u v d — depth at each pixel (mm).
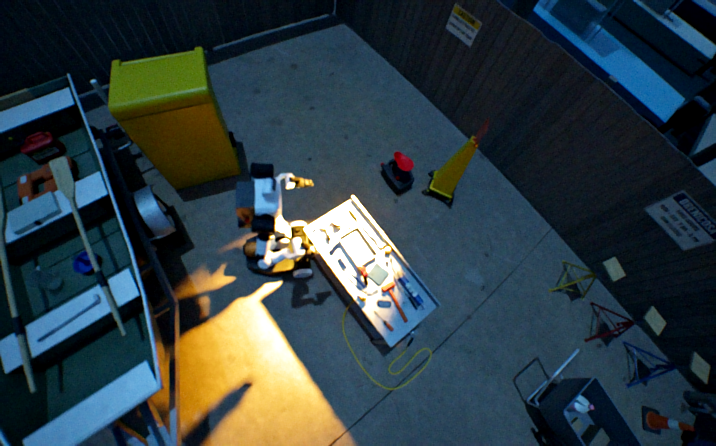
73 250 2153
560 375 2725
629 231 2977
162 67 2313
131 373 1577
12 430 1355
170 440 1812
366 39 4906
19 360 1559
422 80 4408
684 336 2965
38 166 2423
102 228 2277
